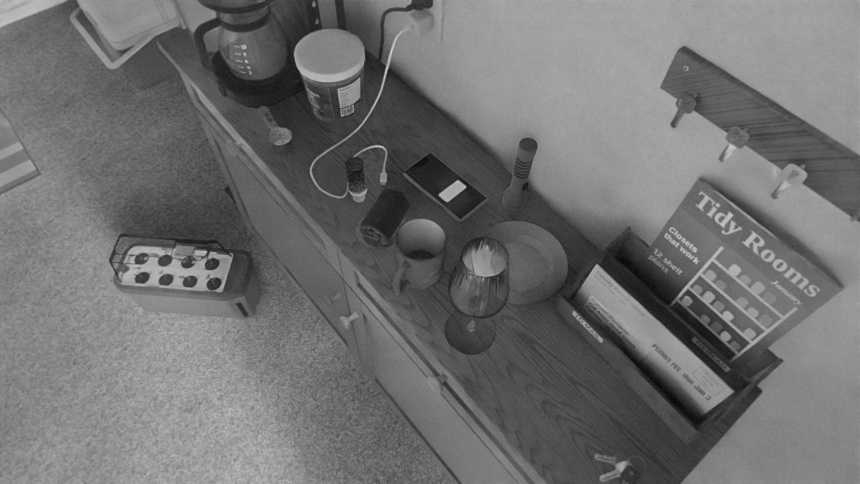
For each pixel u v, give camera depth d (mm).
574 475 795
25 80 2368
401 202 981
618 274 881
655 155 803
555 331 910
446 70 1098
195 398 1671
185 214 2018
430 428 1343
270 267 1908
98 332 1777
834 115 586
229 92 1147
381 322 1115
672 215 791
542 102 930
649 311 866
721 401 839
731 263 750
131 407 1654
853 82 555
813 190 632
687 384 804
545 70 884
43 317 1802
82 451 1588
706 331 835
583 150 915
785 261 689
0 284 1862
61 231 1974
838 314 710
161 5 2166
